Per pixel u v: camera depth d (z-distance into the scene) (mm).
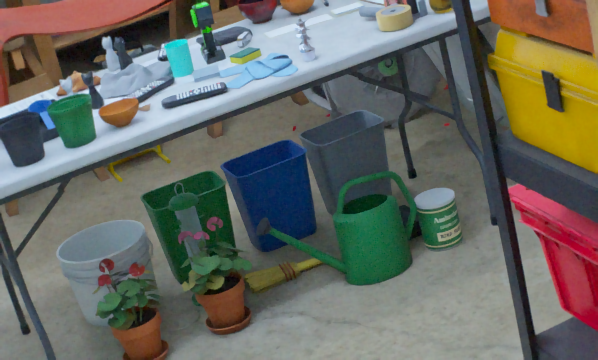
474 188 4708
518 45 2152
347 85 5297
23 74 5999
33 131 3705
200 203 4456
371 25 4169
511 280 2399
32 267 5014
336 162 4628
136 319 4056
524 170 2218
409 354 3779
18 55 5344
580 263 2354
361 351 3861
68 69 7518
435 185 4814
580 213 2090
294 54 4080
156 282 4630
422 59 5406
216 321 4152
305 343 3984
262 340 4065
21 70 5965
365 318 4037
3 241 3886
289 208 4607
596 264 2233
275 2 4478
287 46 4177
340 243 4219
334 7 4466
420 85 5432
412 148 5189
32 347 4389
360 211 4310
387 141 5319
